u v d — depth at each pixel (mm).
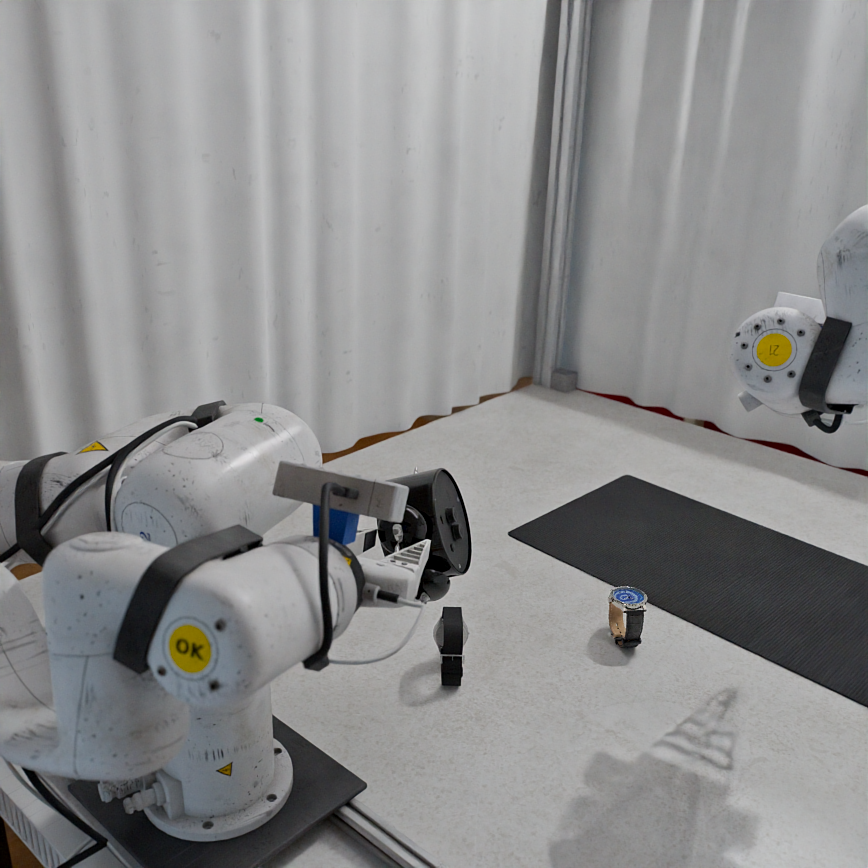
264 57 1203
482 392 1762
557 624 1070
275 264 1314
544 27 1597
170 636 494
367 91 1349
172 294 1183
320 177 1327
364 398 1534
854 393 701
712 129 1519
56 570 520
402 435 1573
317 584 558
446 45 1431
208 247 1220
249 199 1226
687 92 1528
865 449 1491
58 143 1019
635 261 1691
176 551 515
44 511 691
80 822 695
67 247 1062
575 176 1679
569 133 1631
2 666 600
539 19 1569
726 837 784
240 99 1176
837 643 1047
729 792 833
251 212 1234
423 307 1580
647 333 1694
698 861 760
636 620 1001
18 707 584
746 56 1452
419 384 1629
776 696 960
